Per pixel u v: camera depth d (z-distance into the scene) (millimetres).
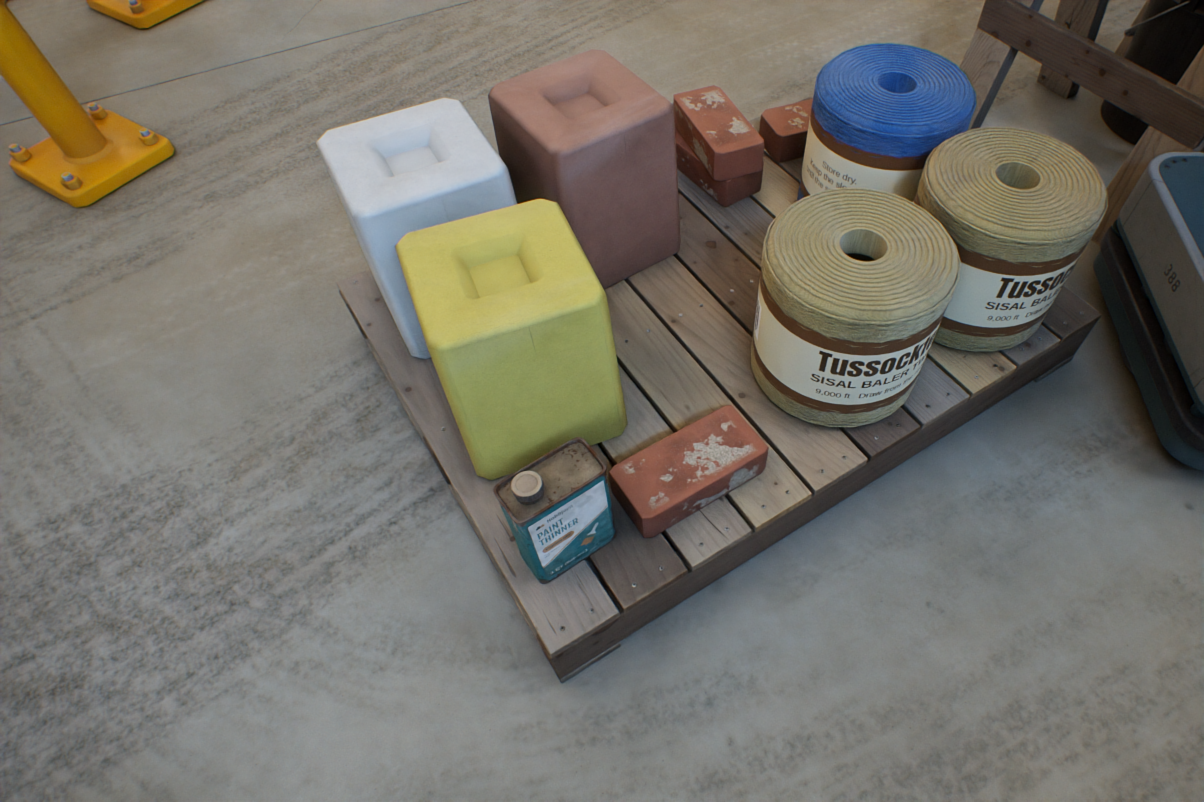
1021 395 1249
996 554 1081
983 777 910
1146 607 1038
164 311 1328
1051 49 1403
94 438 1172
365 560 1061
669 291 1207
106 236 1437
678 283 1218
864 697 963
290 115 1672
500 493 804
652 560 937
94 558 1056
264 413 1204
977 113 1573
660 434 1047
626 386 1095
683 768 911
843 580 1055
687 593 999
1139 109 1323
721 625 1014
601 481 827
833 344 907
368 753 915
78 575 1041
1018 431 1207
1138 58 1569
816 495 1017
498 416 901
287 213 1483
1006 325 1081
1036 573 1065
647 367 1116
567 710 948
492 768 908
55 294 1347
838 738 934
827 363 938
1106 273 1326
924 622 1021
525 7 1963
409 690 959
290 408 1211
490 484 997
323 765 907
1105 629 1019
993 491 1142
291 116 1669
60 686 955
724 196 1310
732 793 896
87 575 1042
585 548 918
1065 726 946
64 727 927
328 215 1481
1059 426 1213
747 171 1286
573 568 930
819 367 949
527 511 791
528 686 964
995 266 991
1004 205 971
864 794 898
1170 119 1288
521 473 795
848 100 1104
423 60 1809
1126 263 1278
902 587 1050
